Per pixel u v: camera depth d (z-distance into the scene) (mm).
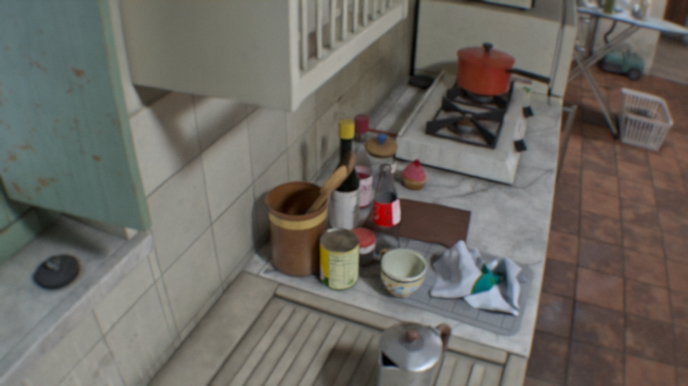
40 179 618
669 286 2270
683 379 1815
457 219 1243
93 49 482
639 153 3351
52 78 518
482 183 1381
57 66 507
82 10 459
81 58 492
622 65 4531
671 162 3266
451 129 1457
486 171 1362
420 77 1939
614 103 4045
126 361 787
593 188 2972
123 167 560
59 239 748
